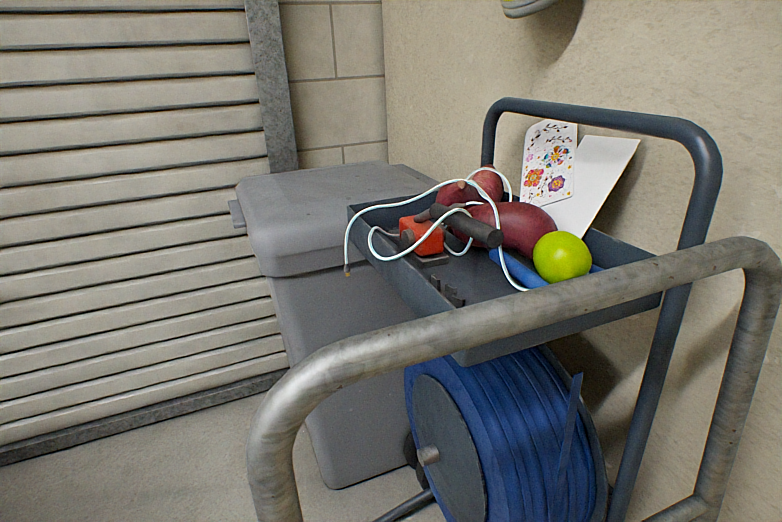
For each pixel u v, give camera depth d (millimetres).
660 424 684
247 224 890
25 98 1052
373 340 267
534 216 606
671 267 342
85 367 1338
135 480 1280
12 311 1209
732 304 549
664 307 520
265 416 254
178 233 1295
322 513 1165
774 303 411
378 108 1453
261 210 899
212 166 1269
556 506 612
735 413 459
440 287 587
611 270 335
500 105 738
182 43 1134
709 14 510
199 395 1502
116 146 1169
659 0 561
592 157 647
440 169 1194
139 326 1363
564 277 544
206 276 1373
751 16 473
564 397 666
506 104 724
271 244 823
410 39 1211
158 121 1172
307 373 254
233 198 1317
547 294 308
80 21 1038
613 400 767
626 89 628
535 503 618
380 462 1218
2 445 1338
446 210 569
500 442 616
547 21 741
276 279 884
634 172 642
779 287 404
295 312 918
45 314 1243
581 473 642
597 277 325
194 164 1254
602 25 644
